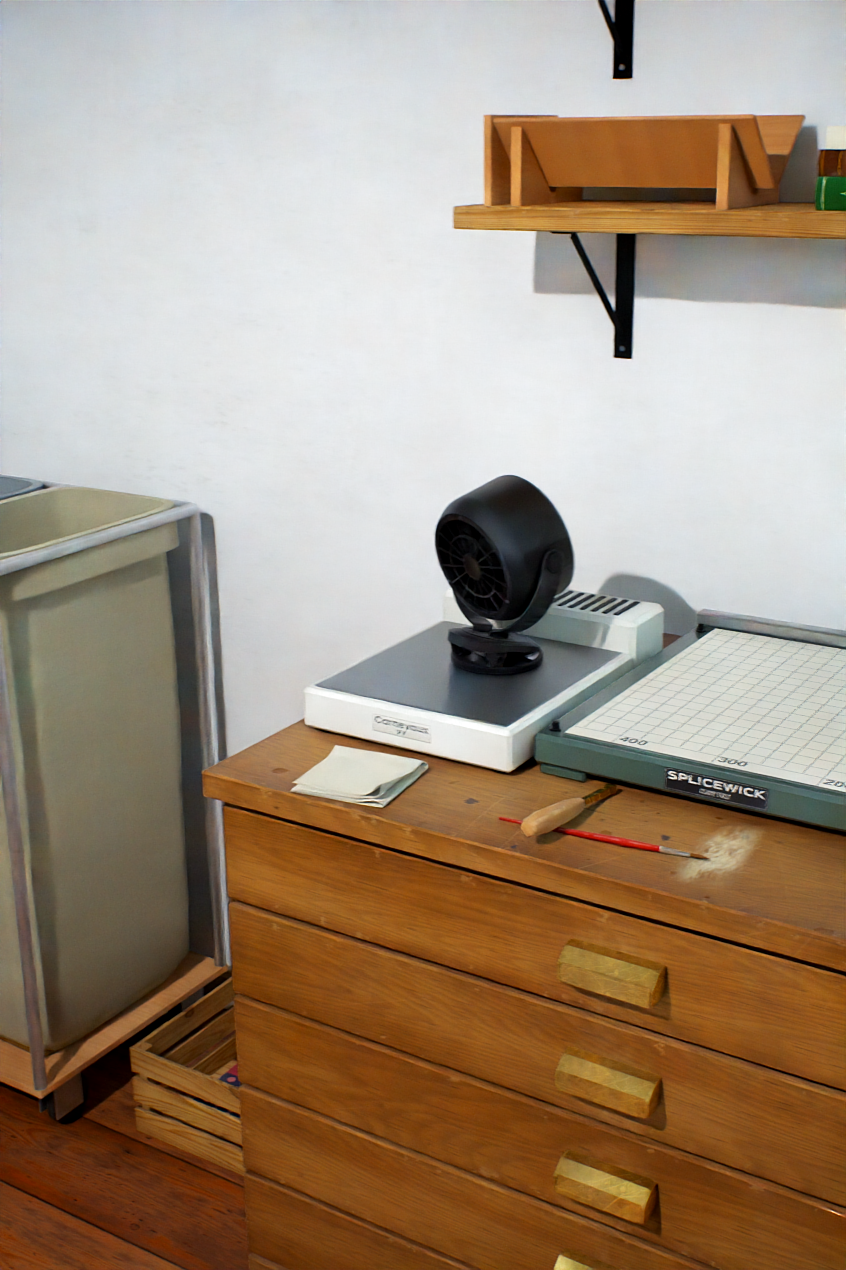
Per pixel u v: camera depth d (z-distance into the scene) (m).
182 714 2.439
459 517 1.589
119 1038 2.276
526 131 1.672
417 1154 1.527
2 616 1.994
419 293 1.998
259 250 2.117
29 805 2.086
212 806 2.381
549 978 1.373
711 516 1.862
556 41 1.806
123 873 2.262
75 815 2.149
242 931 1.571
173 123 2.138
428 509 2.081
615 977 1.305
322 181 2.032
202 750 2.355
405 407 2.057
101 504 2.315
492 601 1.662
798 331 1.744
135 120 2.172
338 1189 1.597
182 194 2.163
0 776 2.056
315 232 2.060
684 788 1.415
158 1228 2.040
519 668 1.626
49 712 2.072
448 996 1.444
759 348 1.774
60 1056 2.232
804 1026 1.246
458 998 1.438
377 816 1.415
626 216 1.605
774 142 1.641
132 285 2.257
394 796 1.451
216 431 2.245
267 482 2.219
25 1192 2.116
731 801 1.393
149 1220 2.055
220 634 2.349
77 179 2.259
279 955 1.551
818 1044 1.243
